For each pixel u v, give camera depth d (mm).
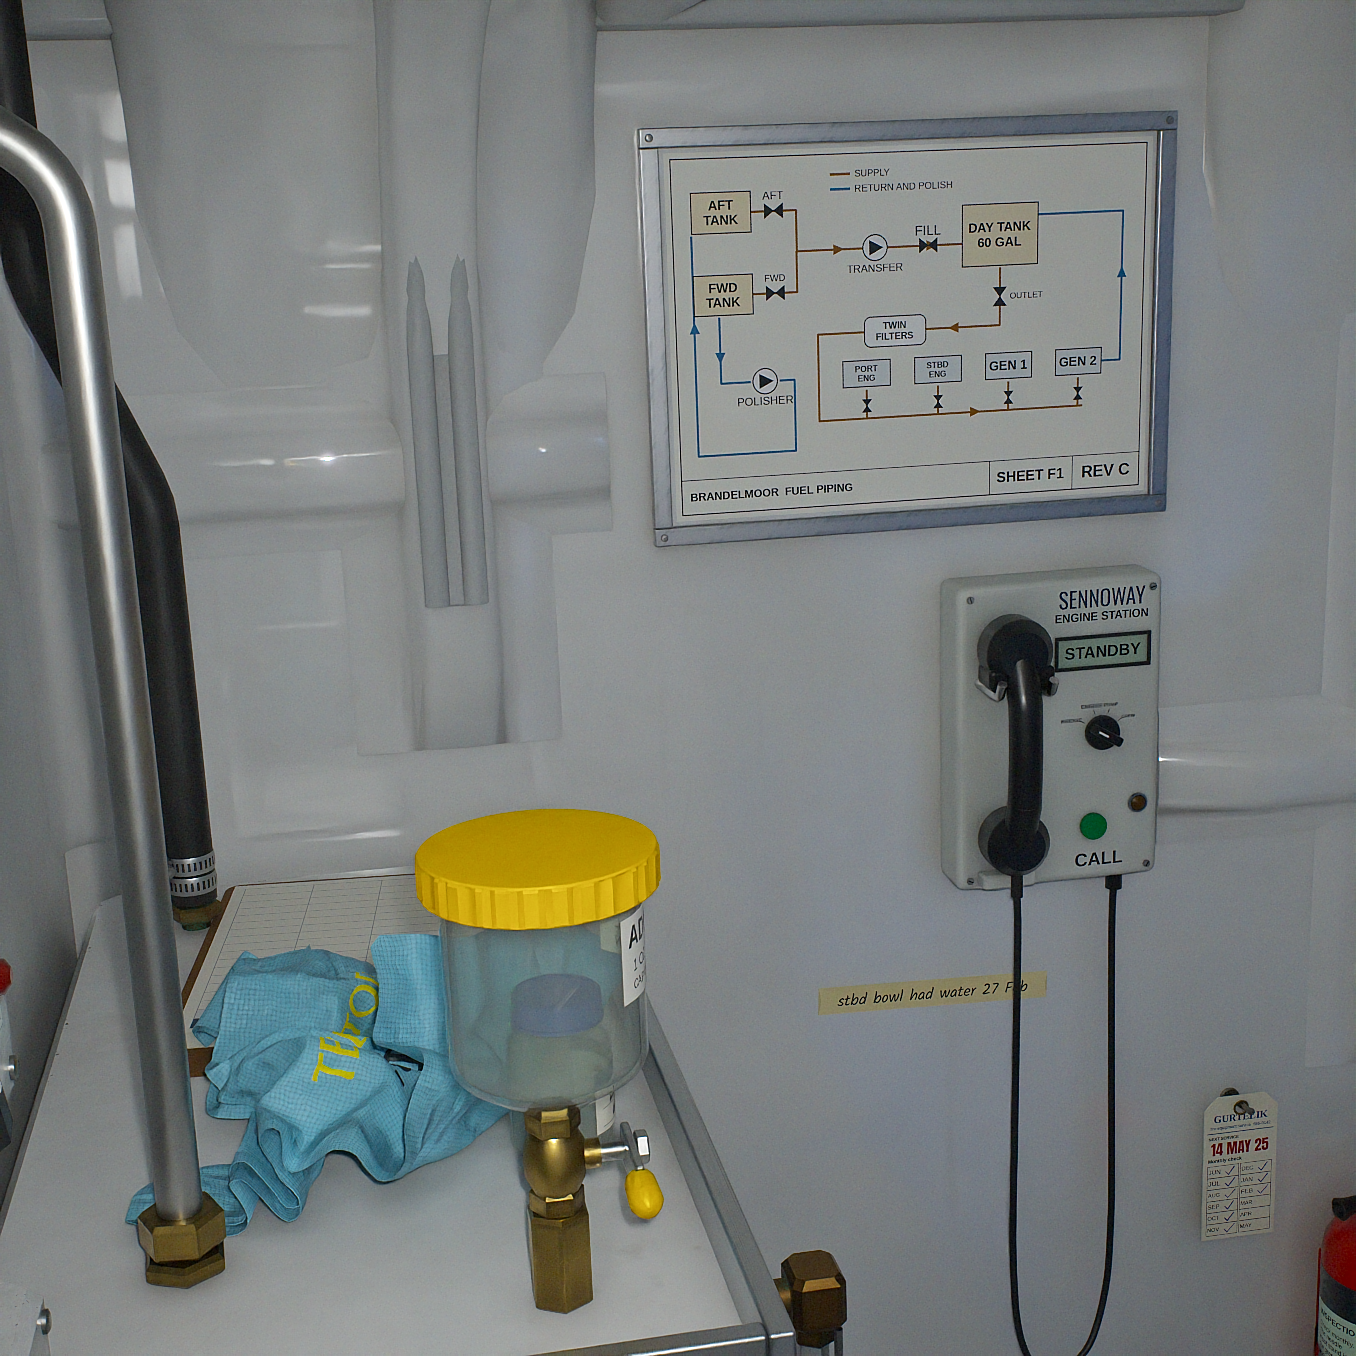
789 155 1403
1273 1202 1681
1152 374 1495
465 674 1391
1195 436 1523
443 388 1335
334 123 1284
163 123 1276
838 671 1512
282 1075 971
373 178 1322
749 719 1507
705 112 1391
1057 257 1461
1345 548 1569
